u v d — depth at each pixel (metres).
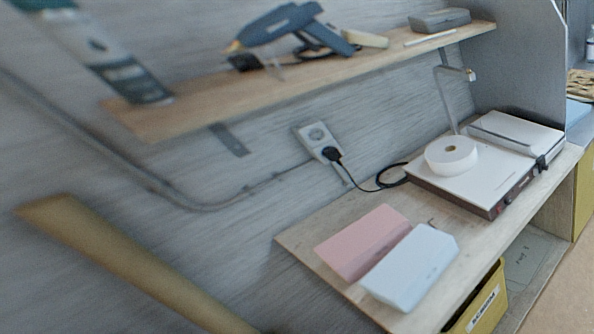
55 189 0.508
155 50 0.551
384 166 1.072
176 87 0.563
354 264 0.703
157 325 0.680
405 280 0.653
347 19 0.811
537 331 1.459
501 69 1.157
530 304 1.470
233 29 0.629
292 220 0.859
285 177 0.791
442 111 1.230
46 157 0.491
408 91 1.056
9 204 0.477
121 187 0.569
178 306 0.642
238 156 0.706
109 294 0.601
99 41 0.437
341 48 0.685
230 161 0.696
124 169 0.565
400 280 0.653
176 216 0.648
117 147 0.550
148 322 0.665
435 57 1.109
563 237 1.771
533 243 1.751
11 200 0.477
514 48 1.060
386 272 0.667
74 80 0.490
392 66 0.971
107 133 0.535
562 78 1.038
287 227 0.854
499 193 0.871
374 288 0.637
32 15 0.393
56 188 0.509
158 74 0.563
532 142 1.087
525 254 1.690
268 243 0.824
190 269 0.698
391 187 0.992
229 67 0.643
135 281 0.583
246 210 0.755
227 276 0.766
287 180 0.814
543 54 1.015
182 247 0.673
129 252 0.566
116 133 0.544
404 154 1.133
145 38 0.537
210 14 0.595
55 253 0.530
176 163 0.622
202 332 0.759
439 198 0.962
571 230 1.690
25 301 0.519
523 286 1.539
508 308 1.451
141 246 0.589
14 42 0.439
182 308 0.648
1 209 0.472
